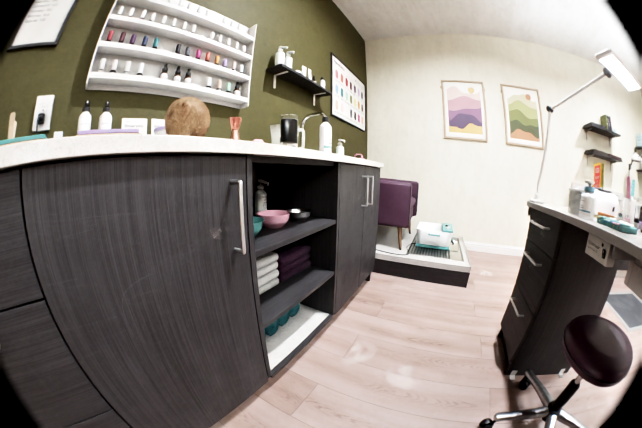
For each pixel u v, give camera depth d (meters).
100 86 0.414
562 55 1.026
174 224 0.364
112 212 0.253
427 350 0.874
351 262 1.195
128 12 0.371
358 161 1.079
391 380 0.724
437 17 1.607
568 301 0.419
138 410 0.228
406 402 0.595
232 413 0.536
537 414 0.234
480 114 1.932
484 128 1.942
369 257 1.497
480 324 0.978
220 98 0.877
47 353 0.096
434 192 2.393
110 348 0.222
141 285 0.301
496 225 2.036
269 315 0.668
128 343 0.259
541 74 1.339
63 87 0.283
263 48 1.063
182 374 0.356
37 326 0.096
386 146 2.607
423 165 2.413
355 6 1.700
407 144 2.470
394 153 2.571
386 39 2.300
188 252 0.394
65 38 0.196
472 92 1.922
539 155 1.616
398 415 0.540
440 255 1.783
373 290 1.525
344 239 1.072
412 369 0.769
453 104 2.079
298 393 0.677
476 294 1.310
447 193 2.313
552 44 1.032
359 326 1.126
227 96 0.870
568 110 1.233
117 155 0.259
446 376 0.682
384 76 2.440
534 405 0.324
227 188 0.470
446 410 0.506
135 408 0.223
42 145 0.117
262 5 0.952
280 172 1.098
